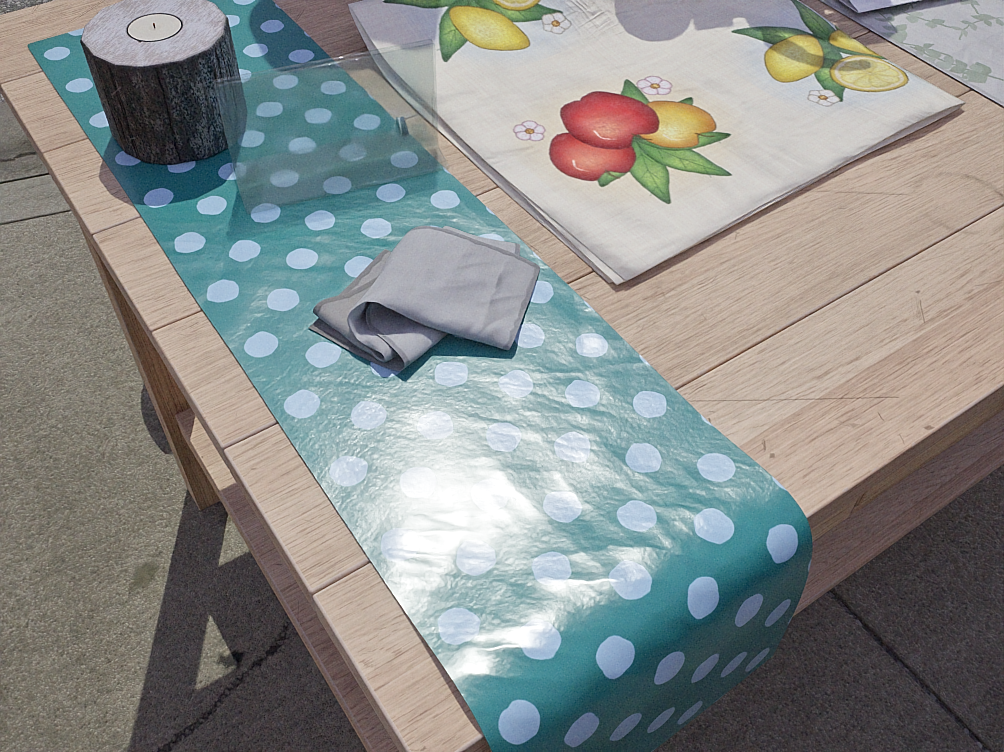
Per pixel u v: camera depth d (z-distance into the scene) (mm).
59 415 1511
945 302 661
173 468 1450
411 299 610
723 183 728
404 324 618
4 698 1216
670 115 788
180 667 1247
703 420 587
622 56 845
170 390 1210
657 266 679
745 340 634
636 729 537
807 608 1320
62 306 1666
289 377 603
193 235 688
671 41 862
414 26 847
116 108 711
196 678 1238
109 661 1250
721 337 635
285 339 624
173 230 691
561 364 614
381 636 493
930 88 820
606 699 493
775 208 723
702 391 604
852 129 775
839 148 760
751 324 643
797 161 748
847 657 1275
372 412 586
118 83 688
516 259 667
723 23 873
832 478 563
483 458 565
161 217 700
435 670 482
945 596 1336
